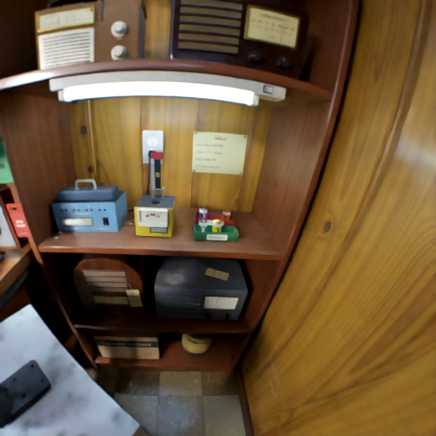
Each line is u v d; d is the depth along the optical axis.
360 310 0.316
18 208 0.402
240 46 0.290
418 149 0.187
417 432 0.158
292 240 0.503
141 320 0.769
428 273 0.190
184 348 1.020
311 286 0.480
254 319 0.725
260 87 0.301
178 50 0.300
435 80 0.128
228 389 0.943
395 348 0.231
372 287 0.292
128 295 0.693
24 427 0.214
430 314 0.183
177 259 0.815
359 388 0.290
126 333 0.845
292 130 0.457
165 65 0.272
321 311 0.432
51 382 0.281
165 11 0.384
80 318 0.745
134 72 0.283
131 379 0.954
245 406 0.808
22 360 0.301
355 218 0.334
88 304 0.721
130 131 0.621
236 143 0.654
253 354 0.830
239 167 0.709
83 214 0.542
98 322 0.740
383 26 0.164
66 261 0.665
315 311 0.455
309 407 0.417
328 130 0.332
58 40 0.266
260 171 0.692
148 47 0.455
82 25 0.257
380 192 0.270
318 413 0.385
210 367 0.958
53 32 0.253
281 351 0.603
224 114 0.594
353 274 0.340
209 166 0.707
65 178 0.606
